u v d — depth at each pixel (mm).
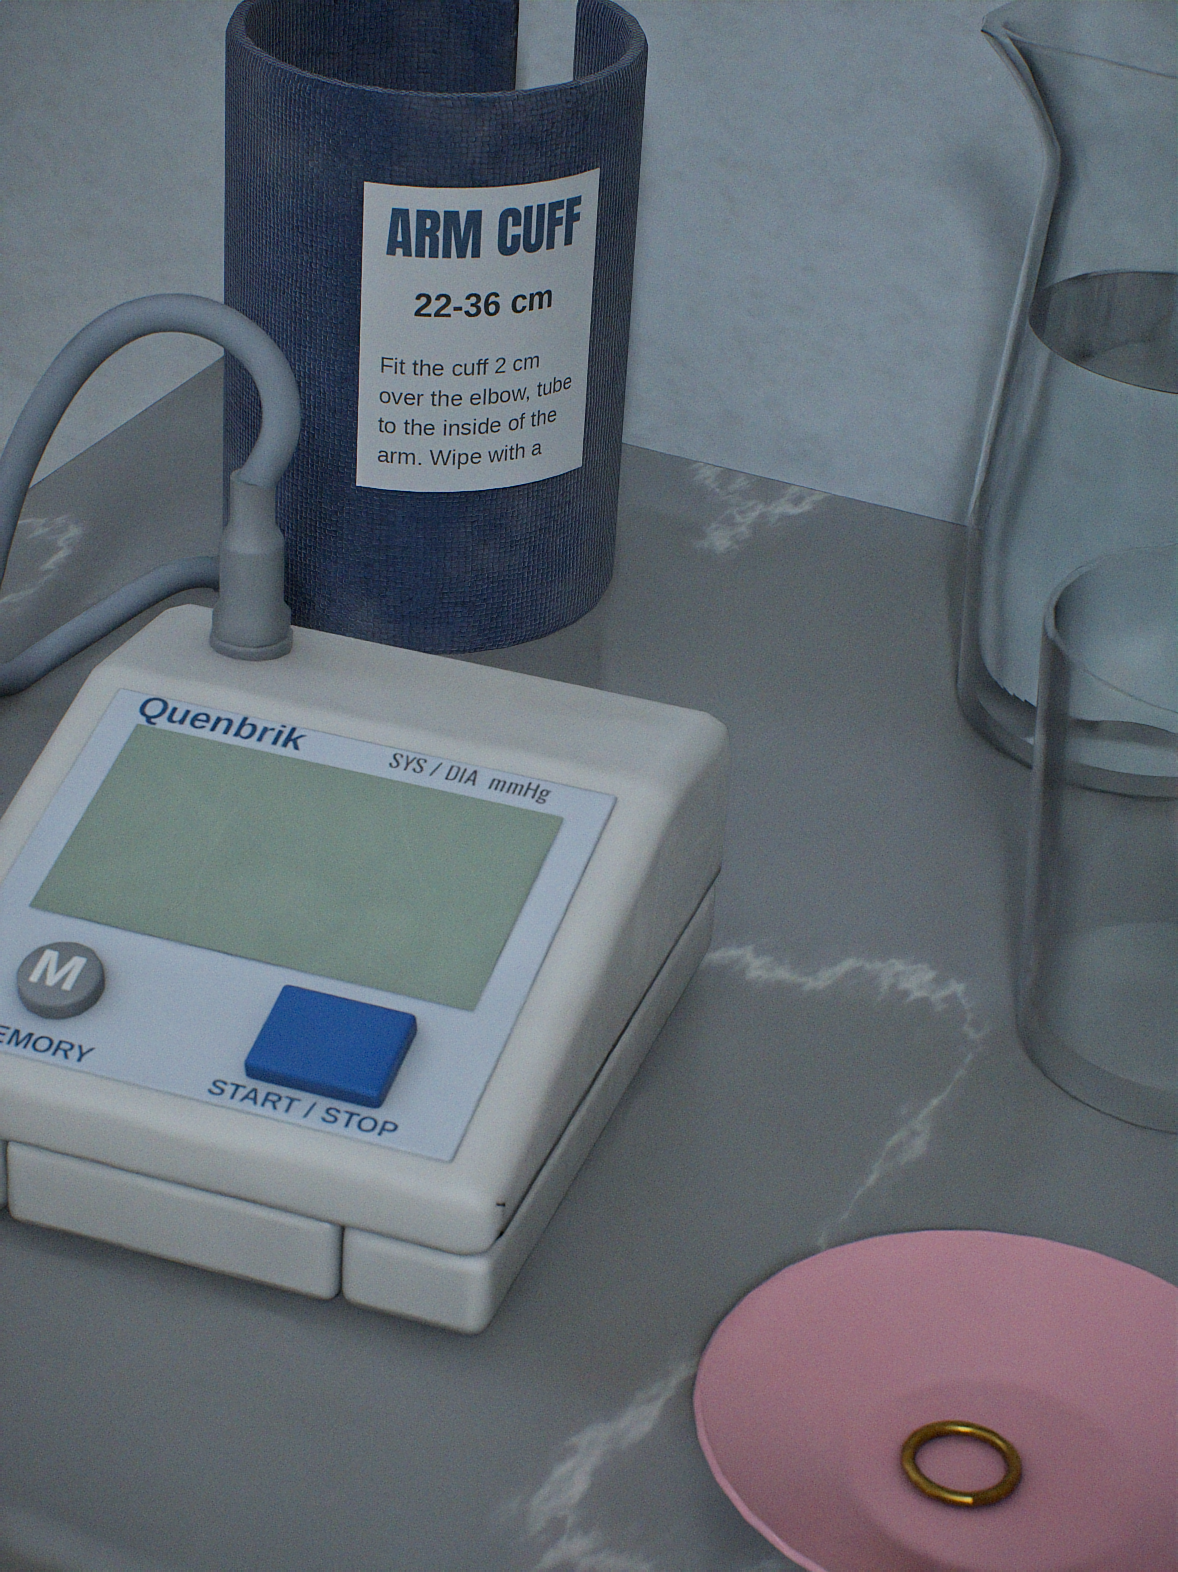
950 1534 592
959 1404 621
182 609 738
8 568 888
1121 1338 629
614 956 660
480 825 674
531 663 860
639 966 681
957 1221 676
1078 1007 743
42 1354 627
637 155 838
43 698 832
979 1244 643
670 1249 664
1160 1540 589
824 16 916
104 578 886
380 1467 607
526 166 804
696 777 696
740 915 767
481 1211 617
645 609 888
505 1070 634
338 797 680
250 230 829
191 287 1036
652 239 965
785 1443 602
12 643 854
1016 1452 608
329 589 855
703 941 736
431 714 701
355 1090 626
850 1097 710
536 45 954
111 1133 634
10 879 669
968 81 907
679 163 952
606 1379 630
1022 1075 720
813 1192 682
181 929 658
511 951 652
